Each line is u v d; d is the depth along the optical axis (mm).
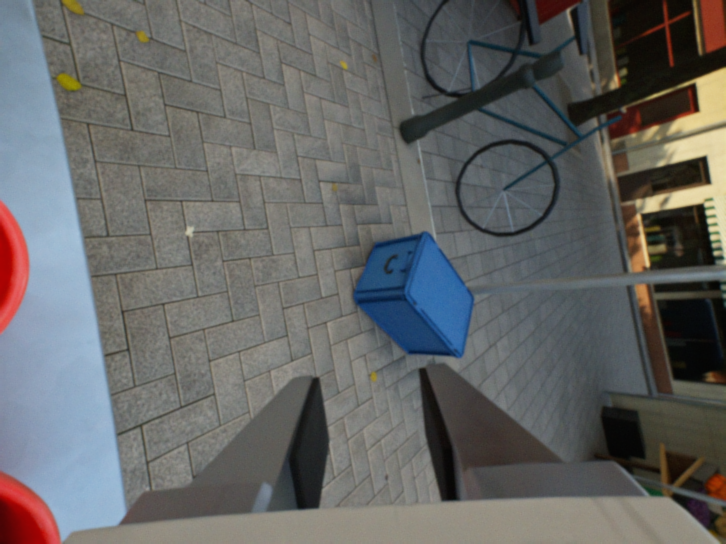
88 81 978
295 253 1454
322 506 1378
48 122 223
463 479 53
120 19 1064
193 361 1085
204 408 1092
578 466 51
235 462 67
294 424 76
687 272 1432
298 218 1485
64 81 937
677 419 5606
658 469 4582
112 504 222
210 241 1179
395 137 2162
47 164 220
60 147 226
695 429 5491
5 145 208
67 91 939
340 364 1555
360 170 1859
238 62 1361
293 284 1420
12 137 211
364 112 1958
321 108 1686
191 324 1097
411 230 2155
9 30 218
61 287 217
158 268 1050
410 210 2178
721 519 4056
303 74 1624
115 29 1051
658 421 5758
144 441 966
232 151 1292
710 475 4086
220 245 1210
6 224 135
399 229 2054
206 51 1262
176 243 1095
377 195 1939
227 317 1189
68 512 208
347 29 1942
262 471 63
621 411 5822
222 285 1191
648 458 5912
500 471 52
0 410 193
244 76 1374
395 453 1757
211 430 1103
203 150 1208
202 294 1136
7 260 137
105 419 224
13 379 197
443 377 88
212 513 51
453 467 66
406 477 1795
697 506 3806
